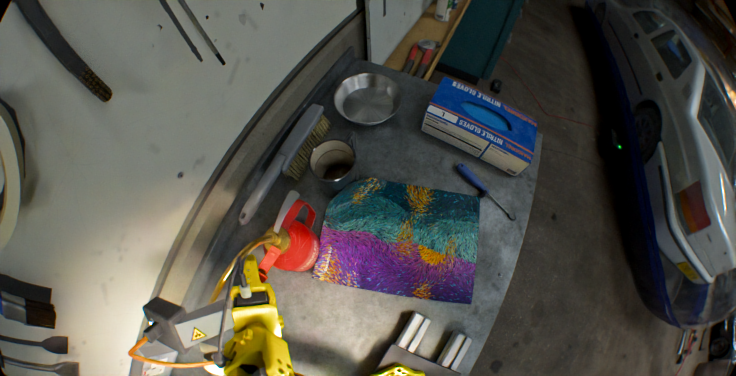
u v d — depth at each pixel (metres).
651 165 0.966
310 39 0.370
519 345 1.070
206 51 0.209
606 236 1.235
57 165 0.090
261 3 0.237
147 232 0.227
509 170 0.458
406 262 0.420
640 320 0.950
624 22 1.251
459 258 0.417
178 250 0.342
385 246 0.431
